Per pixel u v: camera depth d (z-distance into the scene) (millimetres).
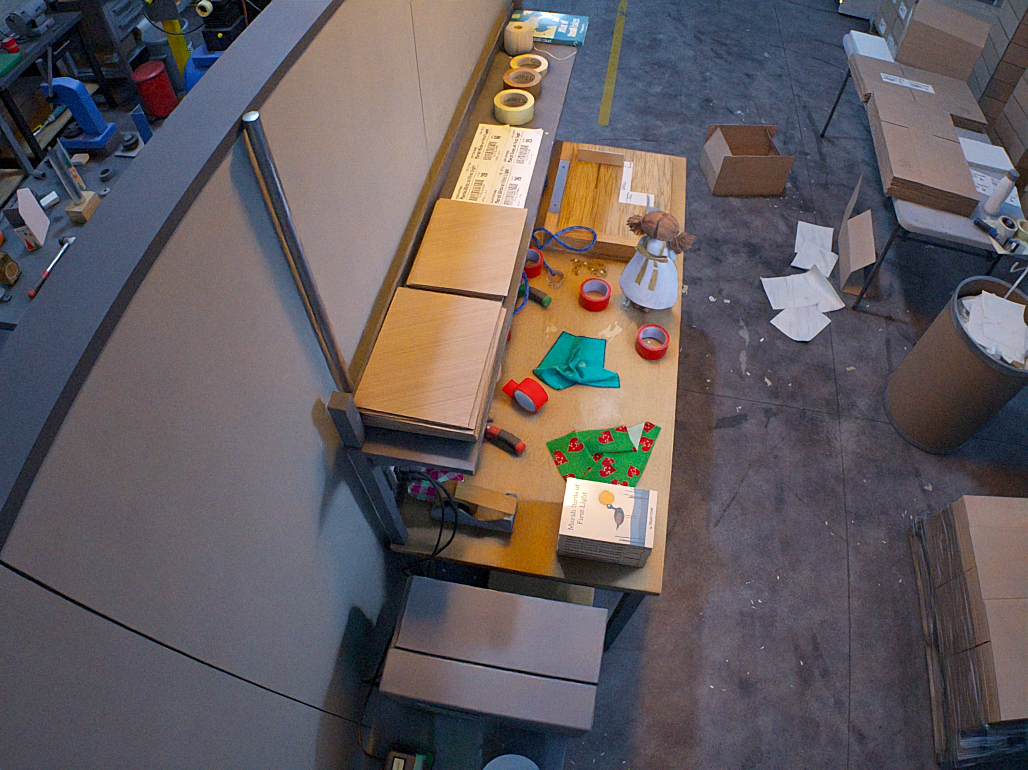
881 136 2855
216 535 837
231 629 905
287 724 1161
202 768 833
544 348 2050
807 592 2537
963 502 2283
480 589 1440
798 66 4665
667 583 2562
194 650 801
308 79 877
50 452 511
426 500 1748
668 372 2009
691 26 4925
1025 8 3306
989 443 2909
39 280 2198
